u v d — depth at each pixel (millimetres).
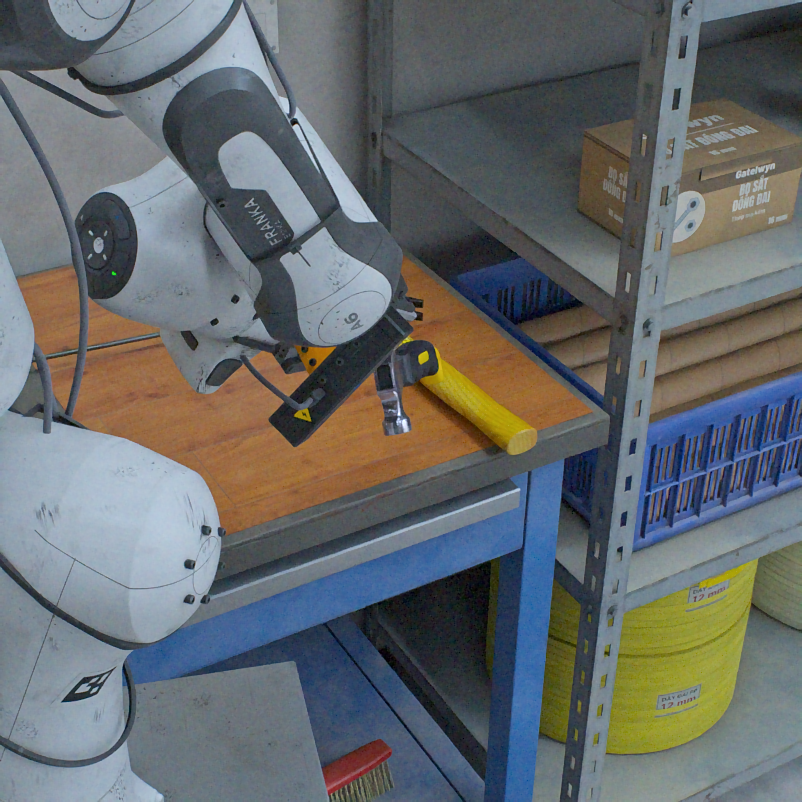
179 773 1098
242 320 1044
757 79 2053
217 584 1387
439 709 2234
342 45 1876
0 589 762
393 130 1891
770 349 1965
